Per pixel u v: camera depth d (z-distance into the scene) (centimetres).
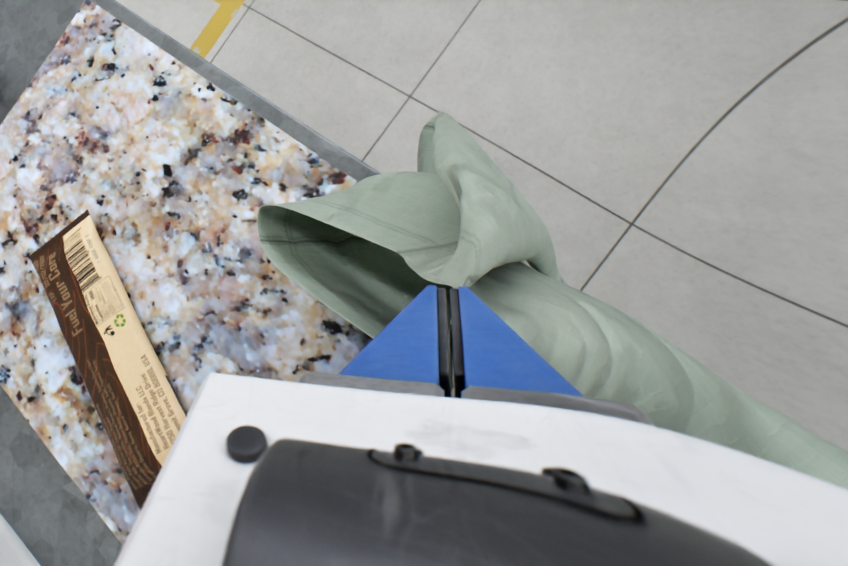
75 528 39.9
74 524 40.1
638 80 98.4
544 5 108.0
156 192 43.4
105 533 38.9
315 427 9.2
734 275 88.2
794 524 7.4
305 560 5.3
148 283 41.9
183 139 43.5
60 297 43.0
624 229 94.3
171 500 8.3
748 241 88.5
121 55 48.0
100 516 39.3
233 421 9.6
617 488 7.5
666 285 90.5
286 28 130.0
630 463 7.8
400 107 115.1
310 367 35.8
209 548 7.5
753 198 89.4
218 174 41.6
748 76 93.0
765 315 86.6
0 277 47.9
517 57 107.9
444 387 12.3
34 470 42.4
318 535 5.5
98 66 48.8
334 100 121.2
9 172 50.3
